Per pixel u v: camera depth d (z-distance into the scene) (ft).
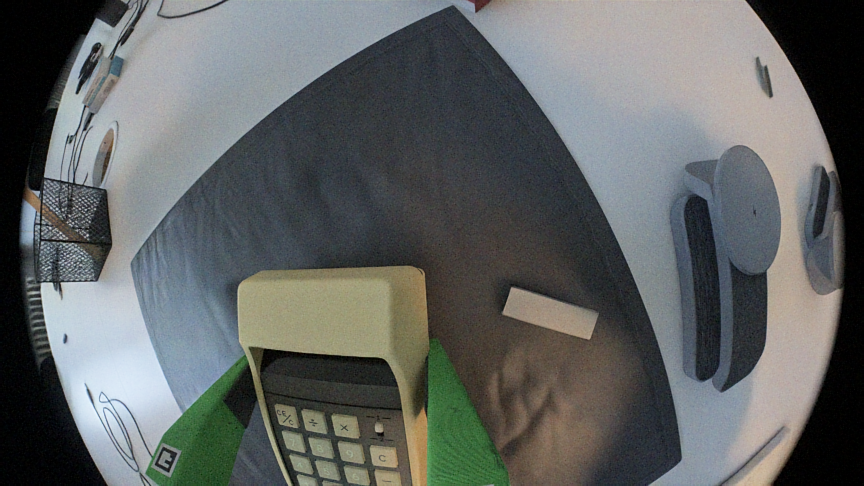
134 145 0.592
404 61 0.474
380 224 0.469
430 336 0.454
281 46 0.517
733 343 0.305
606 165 0.428
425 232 0.459
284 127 0.500
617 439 0.404
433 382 0.328
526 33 0.450
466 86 0.458
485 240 0.448
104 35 1.063
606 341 0.418
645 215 0.417
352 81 0.485
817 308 0.306
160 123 0.571
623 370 0.411
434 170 0.461
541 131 0.441
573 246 0.430
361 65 0.484
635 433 0.400
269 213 0.497
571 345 0.425
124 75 0.664
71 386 0.858
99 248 0.598
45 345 2.388
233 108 0.526
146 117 0.589
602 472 0.404
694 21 0.392
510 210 0.444
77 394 0.829
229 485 0.508
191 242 0.525
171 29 0.615
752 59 0.358
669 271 0.408
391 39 0.479
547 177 0.438
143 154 0.578
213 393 0.316
